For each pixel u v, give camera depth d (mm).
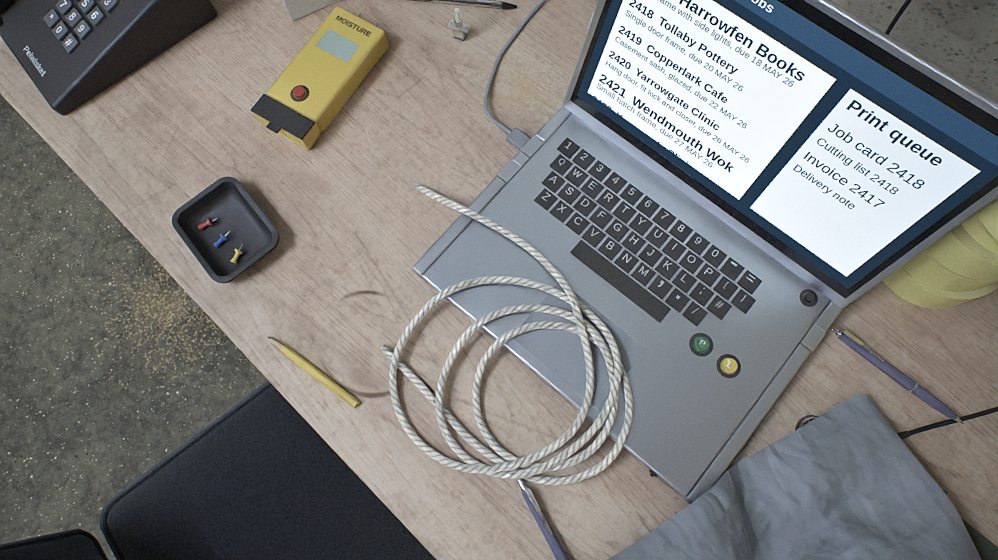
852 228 536
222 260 644
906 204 493
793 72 485
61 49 687
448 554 562
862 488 552
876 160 487
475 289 612
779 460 557
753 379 581
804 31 461
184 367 1365
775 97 507
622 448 585
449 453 587
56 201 1486
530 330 599
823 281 590
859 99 466
